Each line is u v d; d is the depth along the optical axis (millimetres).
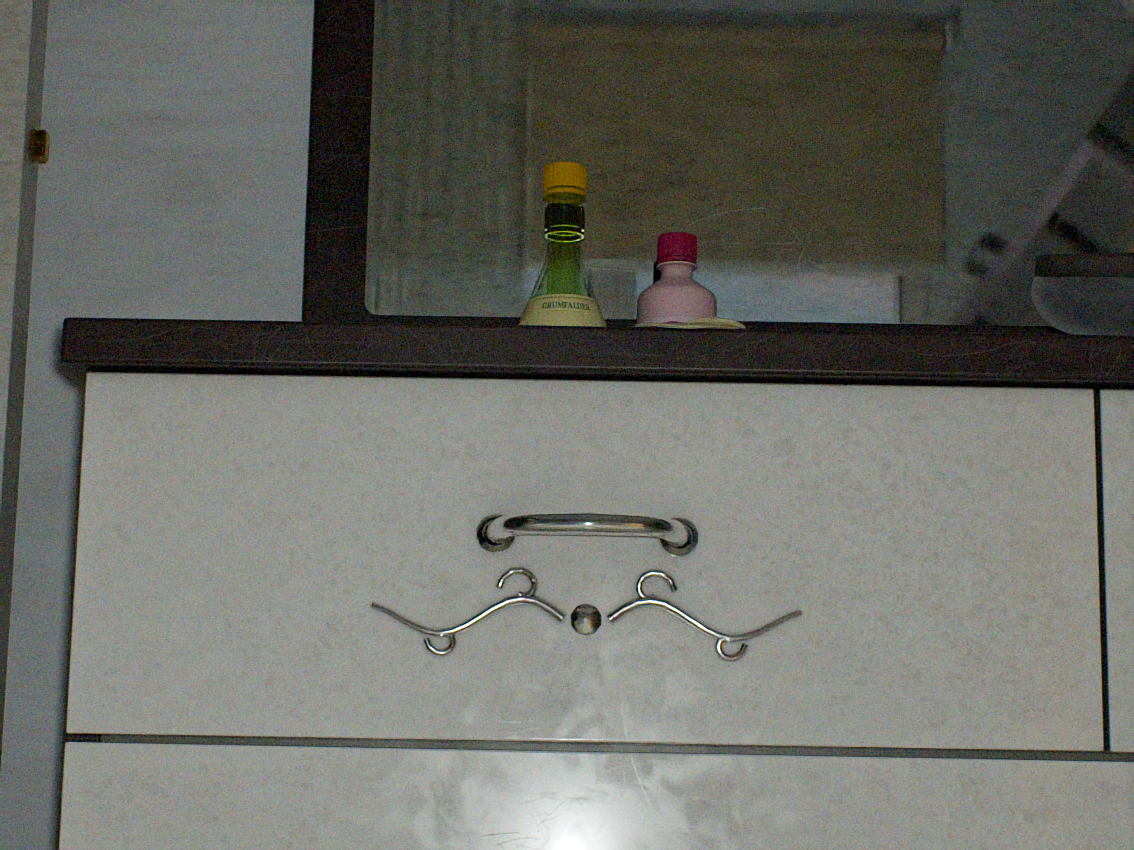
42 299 1689
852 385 1201
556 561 1184
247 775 1164
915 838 1157
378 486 1192
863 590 1181
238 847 1157
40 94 1581
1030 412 1198
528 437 1196
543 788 1162
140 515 1189
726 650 1175
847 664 1173
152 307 1688
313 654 1175
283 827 1159
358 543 1186
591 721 1168
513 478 1192
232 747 1167
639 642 1176
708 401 1200
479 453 1195
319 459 1194
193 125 1714
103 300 1689
